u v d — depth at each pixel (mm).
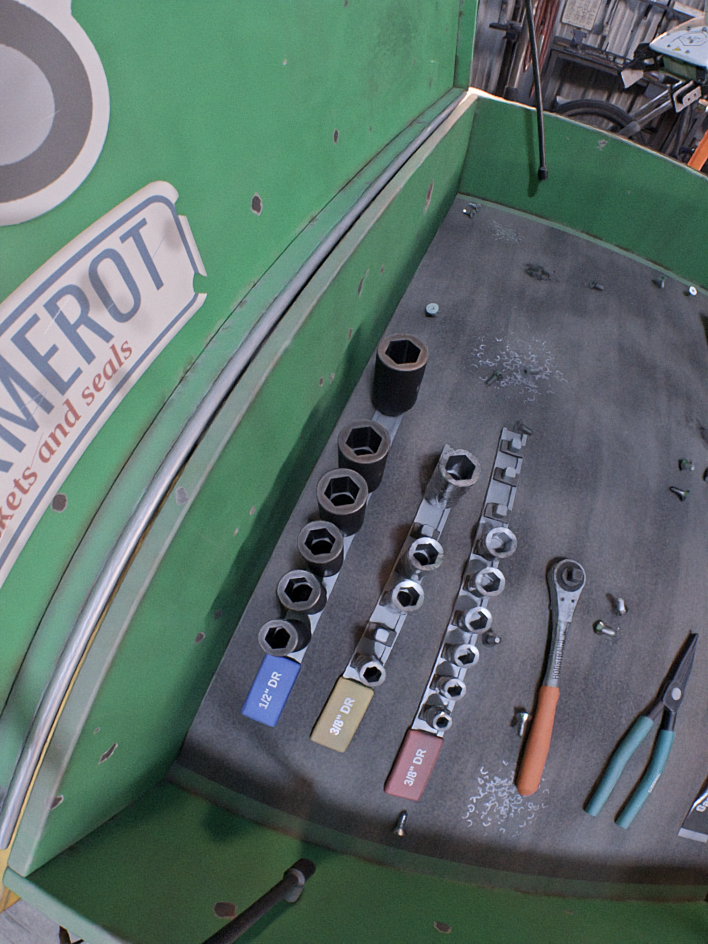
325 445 363
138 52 78
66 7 51
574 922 164
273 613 304
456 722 270
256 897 150
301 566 318
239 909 135
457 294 435
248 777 253
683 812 222
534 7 445
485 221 501
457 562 319
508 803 242
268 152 164
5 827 101
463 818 239
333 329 252
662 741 244
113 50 71
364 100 218
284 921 136
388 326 413
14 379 102
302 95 161
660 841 213
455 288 439
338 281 223
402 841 233
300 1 115
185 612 195
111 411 148
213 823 214
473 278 447
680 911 167
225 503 197
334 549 237
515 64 581
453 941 141
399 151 279
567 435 364
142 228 123
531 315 425
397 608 237
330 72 169
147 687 176
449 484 271
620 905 184
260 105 141
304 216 225
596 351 407
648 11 1456
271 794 249
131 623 145
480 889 207
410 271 423
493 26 1815
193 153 125
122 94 84
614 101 2335
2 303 88
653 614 297
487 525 329
